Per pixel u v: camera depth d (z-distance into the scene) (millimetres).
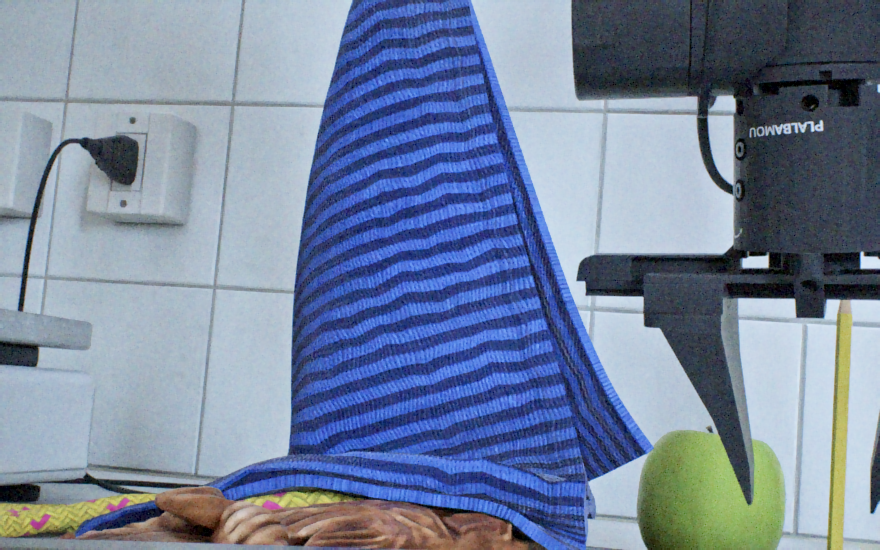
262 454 893
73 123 964
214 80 941
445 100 409
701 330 416
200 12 951
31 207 941
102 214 905
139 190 893
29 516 514
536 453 396
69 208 955
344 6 923
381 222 403
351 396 393
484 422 391
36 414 627
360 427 393
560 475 404
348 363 395
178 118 903
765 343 822
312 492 379
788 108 402
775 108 405
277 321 904
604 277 452
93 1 973
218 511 312
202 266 923
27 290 954
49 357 942
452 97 410
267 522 309
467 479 365
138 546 240
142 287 932
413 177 405
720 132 847
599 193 863
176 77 948
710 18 398
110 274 939
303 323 413
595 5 404
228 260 918
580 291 855
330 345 399
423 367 391
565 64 878
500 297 394
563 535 377
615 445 387
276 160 920
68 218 954
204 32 948
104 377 929
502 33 892
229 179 927
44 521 518
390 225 402
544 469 402
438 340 392
